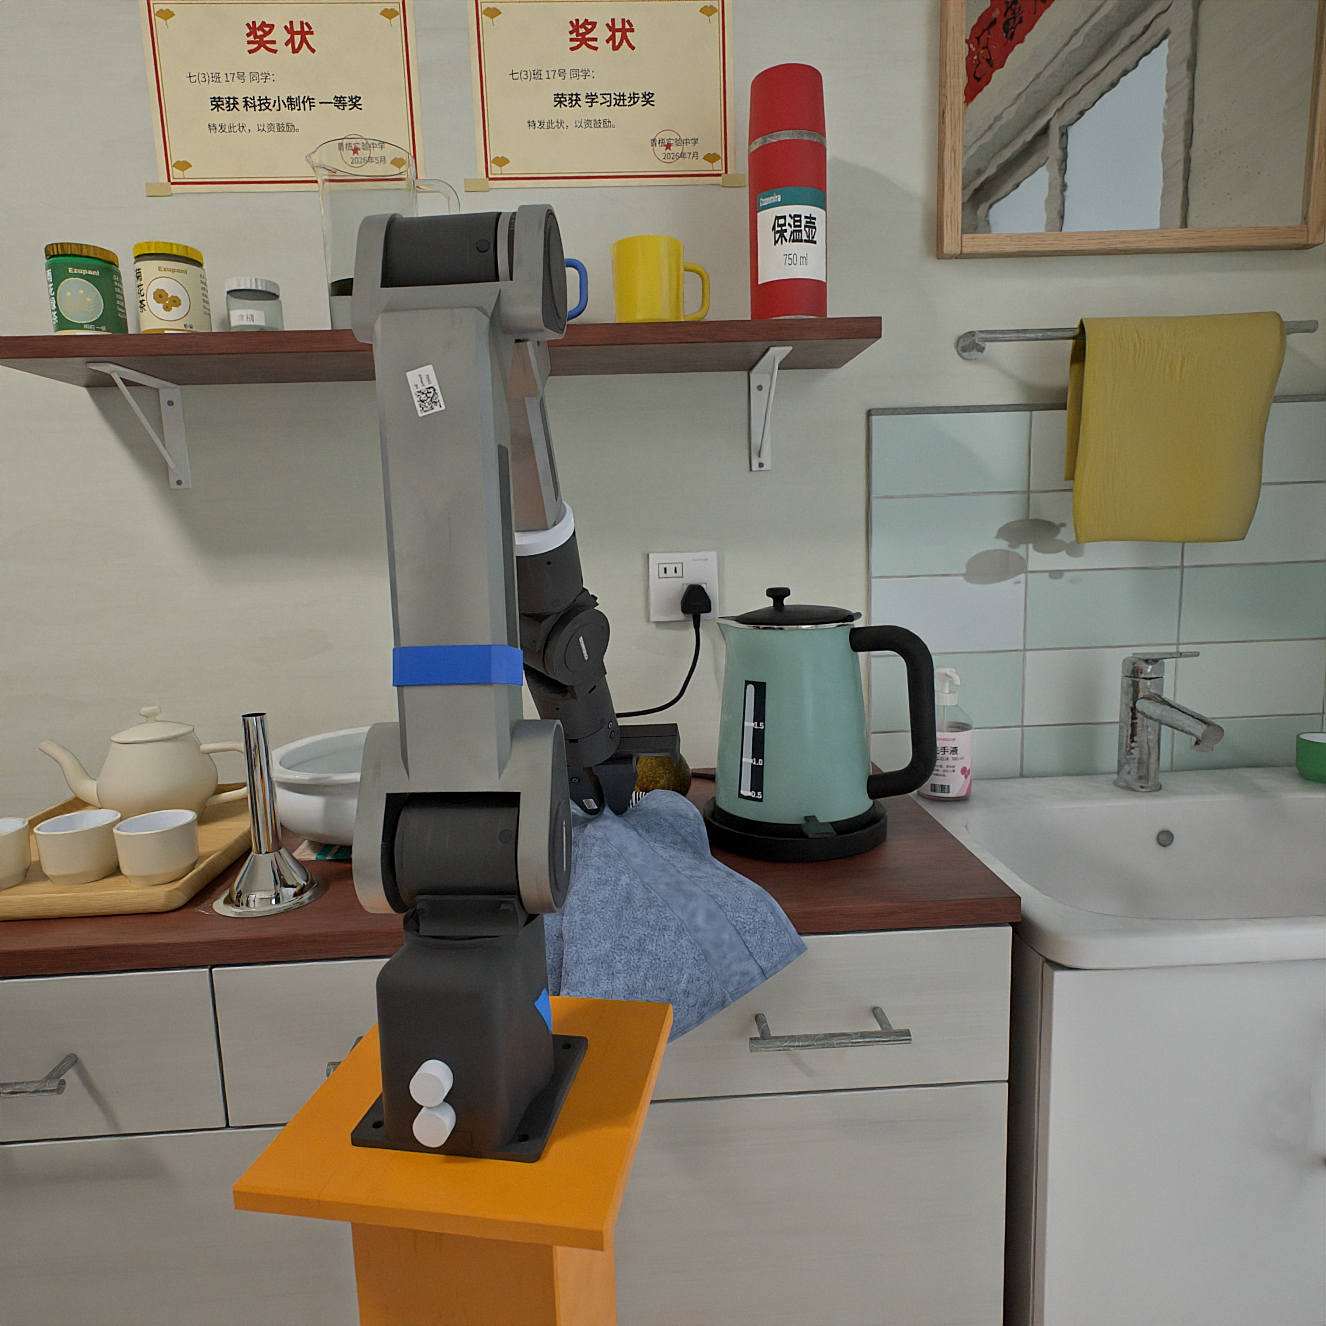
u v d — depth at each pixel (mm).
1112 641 1117
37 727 1080
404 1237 402
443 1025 379
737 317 1046
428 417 381
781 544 1088
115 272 936
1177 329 998
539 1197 361
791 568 1093
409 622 393
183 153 993
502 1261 394
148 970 679
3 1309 711
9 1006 674
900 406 1070
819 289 934
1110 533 1026
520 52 993
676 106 1008
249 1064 690
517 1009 402
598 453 1062
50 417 1028
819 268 930
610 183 1017
